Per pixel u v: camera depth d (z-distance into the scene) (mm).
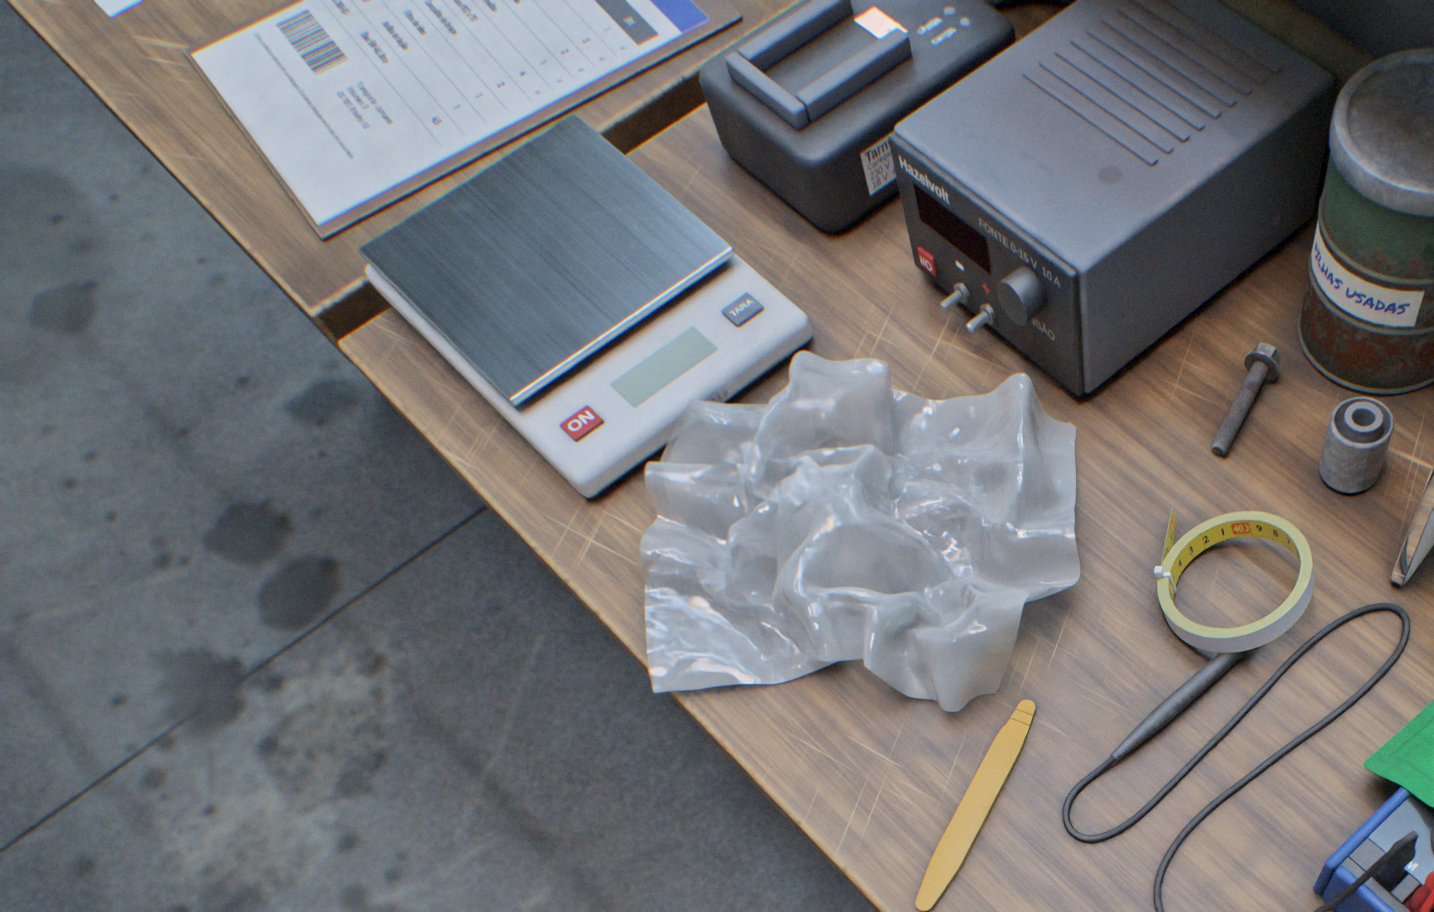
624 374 613
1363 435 565
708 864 1513
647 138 735
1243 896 526
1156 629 576
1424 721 522
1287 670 565
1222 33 590
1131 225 549
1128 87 581
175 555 1709
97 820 1561
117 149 2013
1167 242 574
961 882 532
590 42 732
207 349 1847
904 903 529
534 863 1521
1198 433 617
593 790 1555
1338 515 596
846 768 554
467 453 626
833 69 631
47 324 1875
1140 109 573
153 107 729
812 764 555
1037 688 566
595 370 615
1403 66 533
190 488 1751
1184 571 587
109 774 1590
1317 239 576
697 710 567
